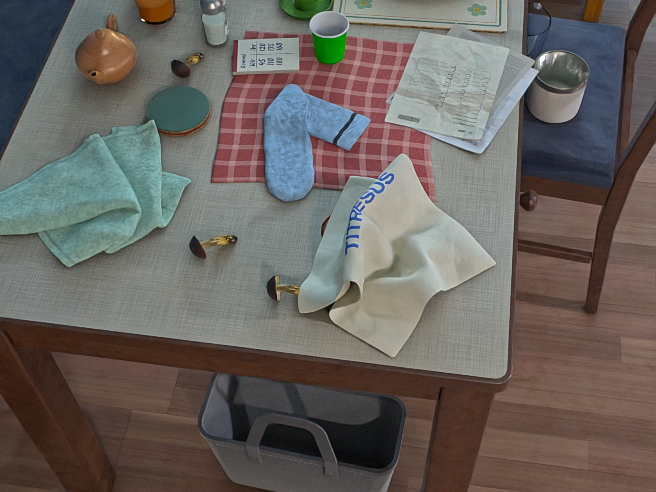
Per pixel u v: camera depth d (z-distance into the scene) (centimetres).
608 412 192.4
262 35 151.7
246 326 119.9
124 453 189.0
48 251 127.4
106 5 156.9
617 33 191.0
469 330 119.0
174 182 132.8
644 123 158.8
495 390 116.1
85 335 120.6
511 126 139.3
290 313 121.0
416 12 153.9
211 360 125.8
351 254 114.8
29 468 187.5
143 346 120.7
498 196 131.6
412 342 118.1
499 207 130.4
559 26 192.6
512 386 196.2
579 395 194.7
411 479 184.7
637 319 205.1
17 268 125.9
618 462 186.0
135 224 127.3
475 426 128.3
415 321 118.8
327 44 143.5
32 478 186.3
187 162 136.3
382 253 121.8
